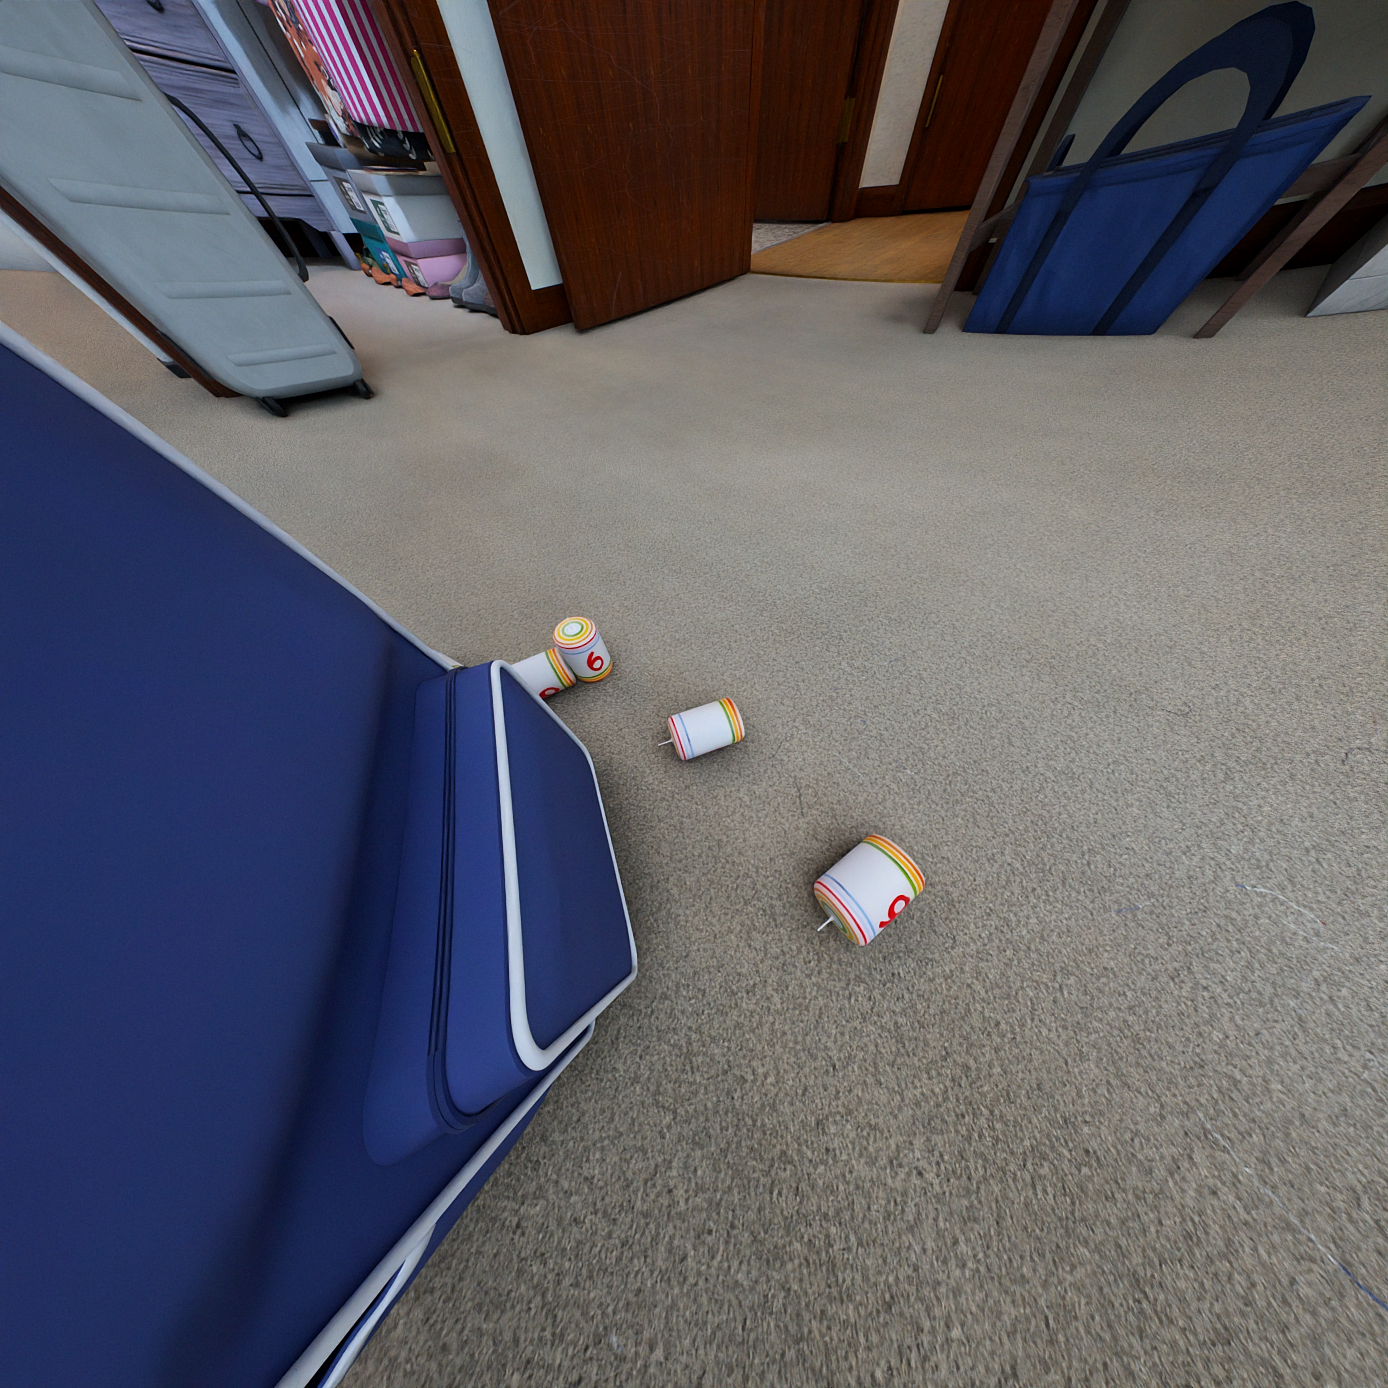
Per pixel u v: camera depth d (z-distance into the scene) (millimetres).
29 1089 61
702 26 1173
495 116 1057
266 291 802
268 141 1590
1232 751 344
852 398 864
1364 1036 248
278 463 763
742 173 1428
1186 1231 210
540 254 1223
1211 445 628
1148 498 565
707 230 1420
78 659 78
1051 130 1029
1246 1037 245
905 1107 227
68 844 69
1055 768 339
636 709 397
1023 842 305
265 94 1640
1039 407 763
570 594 514
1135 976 259
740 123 1352
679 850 312
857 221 2148
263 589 116
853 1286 199
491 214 1104
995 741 357
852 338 1104
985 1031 244
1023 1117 225
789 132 2107
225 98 1524
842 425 788
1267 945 269
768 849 309
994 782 334
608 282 1249
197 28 1470
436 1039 113
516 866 143
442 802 157
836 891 249
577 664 385
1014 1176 215
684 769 354
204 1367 79
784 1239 205
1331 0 881
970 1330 195
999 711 376
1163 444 644
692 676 420
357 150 1359
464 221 1139
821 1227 207
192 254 747
